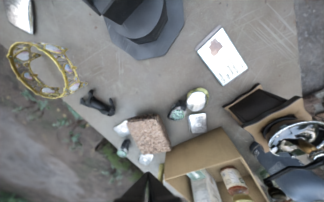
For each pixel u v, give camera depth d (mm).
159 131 327
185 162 354
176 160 384
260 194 419
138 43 259
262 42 253
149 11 184
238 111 290
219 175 513
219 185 523
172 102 355
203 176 406
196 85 319
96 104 356
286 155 217
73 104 403
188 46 273
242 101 303
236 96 323
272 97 244
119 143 484
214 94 327
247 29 244
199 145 372
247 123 239
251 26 241
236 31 248
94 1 140
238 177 421
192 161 340
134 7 178
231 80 297
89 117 427
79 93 377
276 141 203
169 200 75
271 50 259
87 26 275
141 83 334
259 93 278
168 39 262
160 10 182
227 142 317
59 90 379
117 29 201
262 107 246
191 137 421
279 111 211
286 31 239
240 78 297
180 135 422
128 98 365
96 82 349
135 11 186
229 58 268
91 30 278
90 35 284
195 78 310
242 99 308
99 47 296
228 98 328
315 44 972
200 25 250
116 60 308
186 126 397
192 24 251
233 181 411
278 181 298
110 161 1731
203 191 408
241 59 266
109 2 139
